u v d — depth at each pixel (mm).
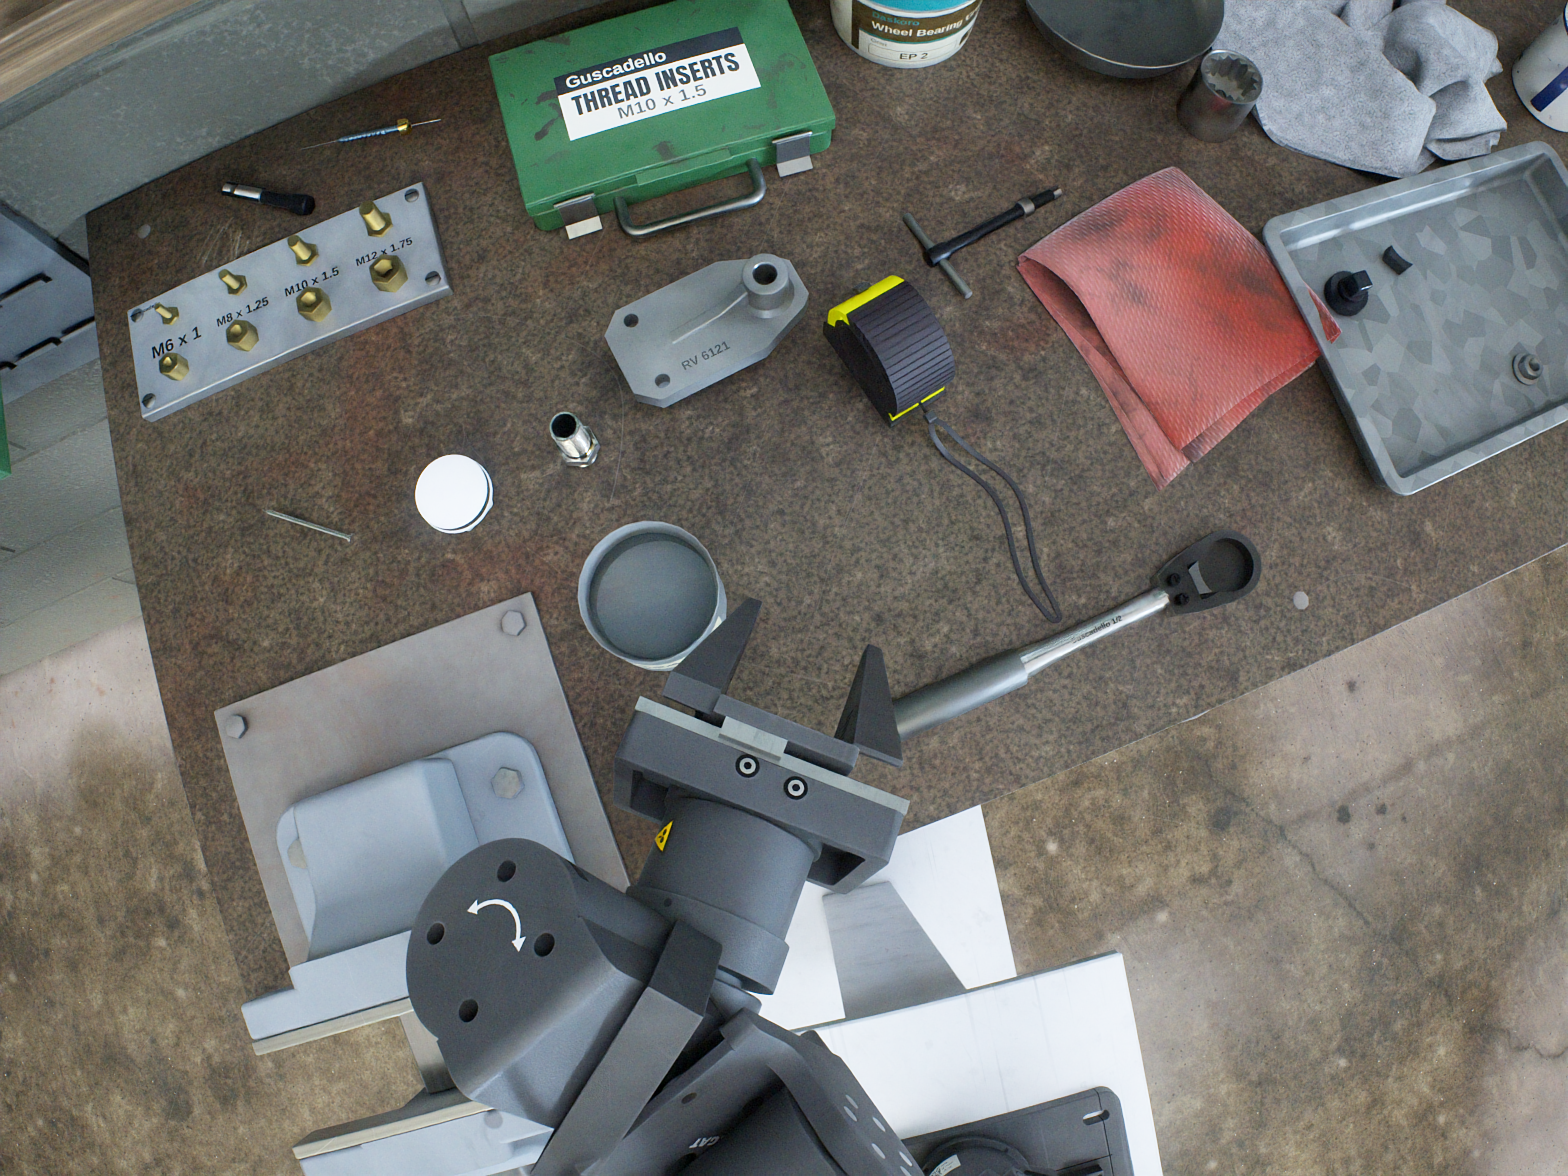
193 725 561
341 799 483
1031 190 624
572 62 589
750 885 325
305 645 570
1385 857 1428
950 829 1413
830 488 591
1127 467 597
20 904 1365
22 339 686
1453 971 1402
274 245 596
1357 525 595
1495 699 1469
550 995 236
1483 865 1428
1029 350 607
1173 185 612
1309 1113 1366
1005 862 1419
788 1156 248
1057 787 1437
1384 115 603
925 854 1407
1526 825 1439
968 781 567
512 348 600
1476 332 616
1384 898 1419
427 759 512
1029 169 626
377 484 586
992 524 590
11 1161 1295
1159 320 605
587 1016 240
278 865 544
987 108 633
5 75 352
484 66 632
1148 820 1432
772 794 335
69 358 742
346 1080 1346
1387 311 615
